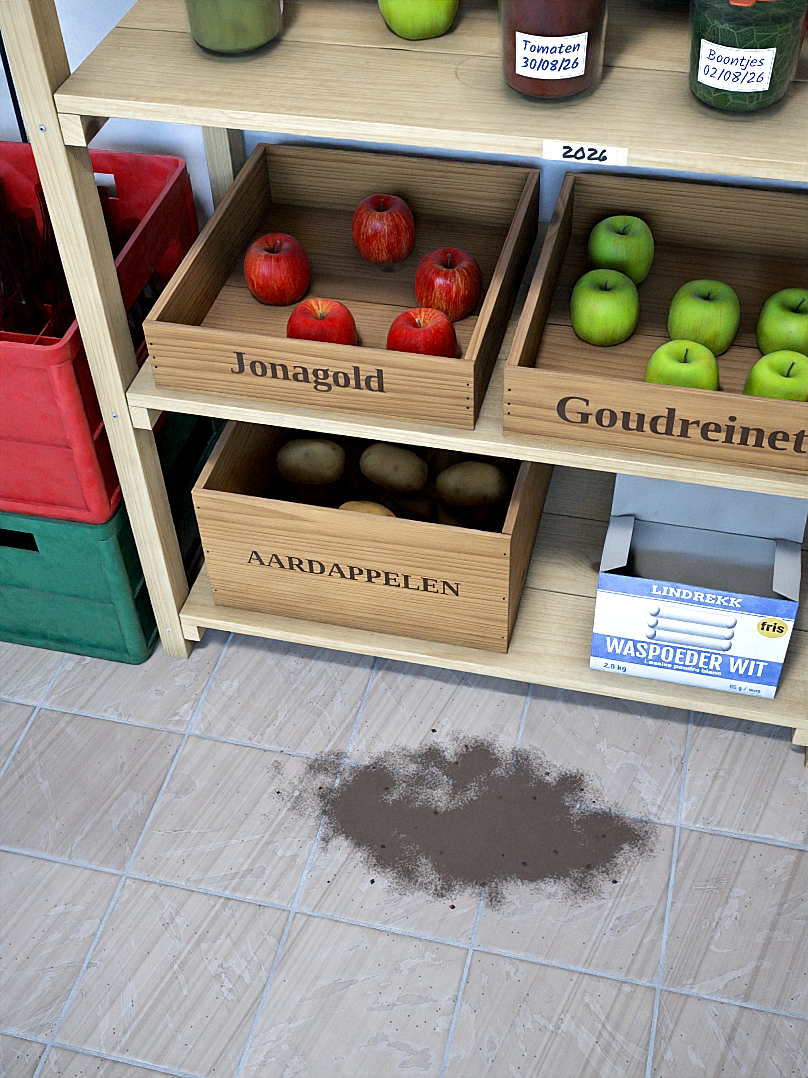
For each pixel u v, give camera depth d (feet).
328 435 5.906
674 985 4.583
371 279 5.030
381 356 4.288
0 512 5.129
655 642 4.992
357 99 3.743
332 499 5.899
